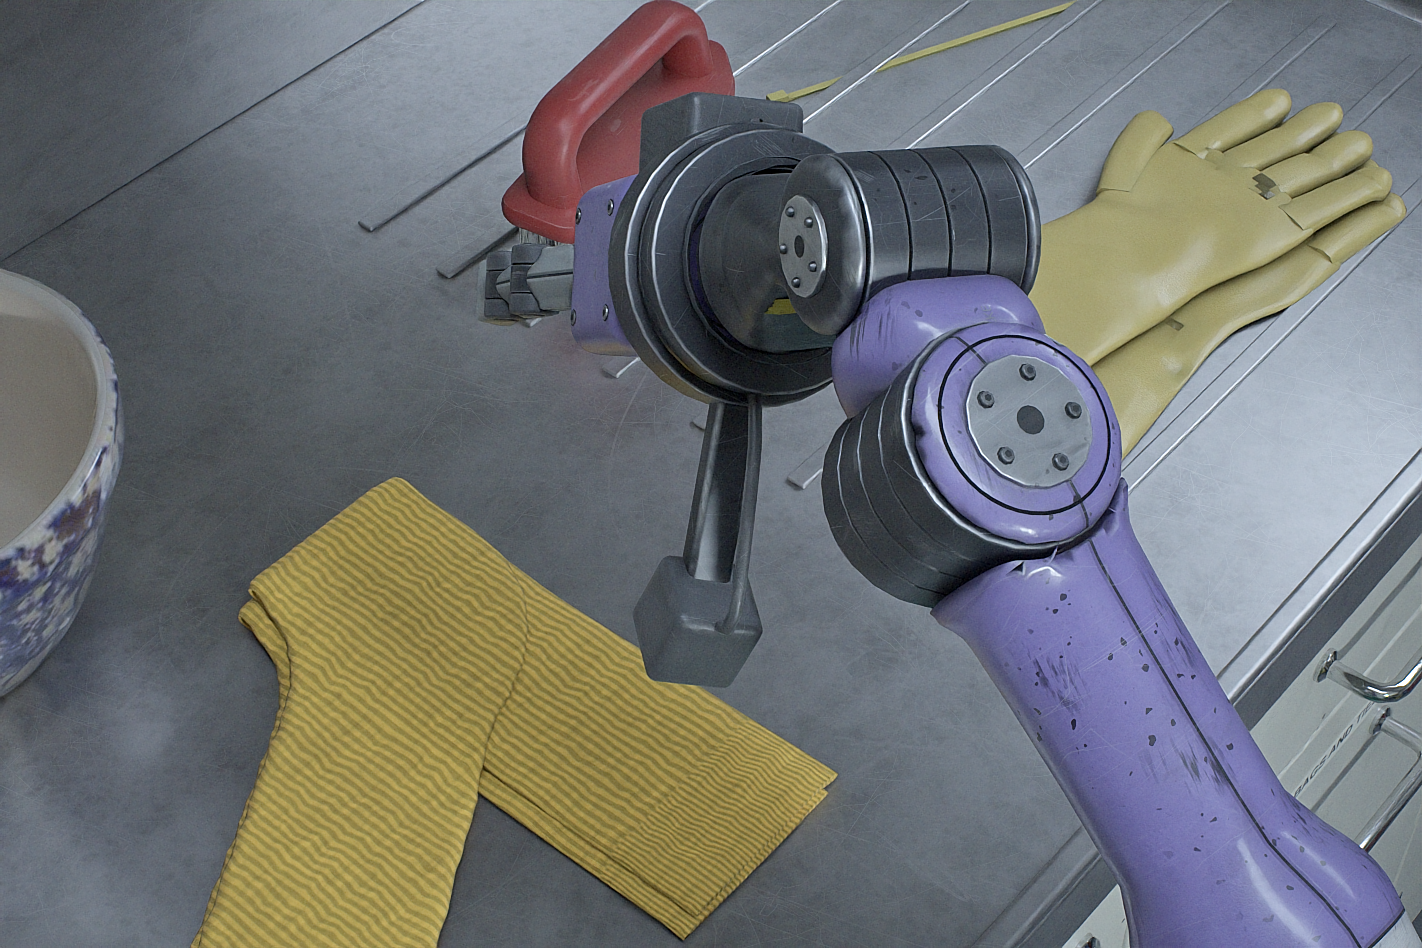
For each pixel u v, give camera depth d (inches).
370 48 47.36
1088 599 17.50
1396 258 41.95
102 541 34.61
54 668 35.70
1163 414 39.17
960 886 32.49
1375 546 36.97
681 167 21.10
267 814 33.29
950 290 18.07
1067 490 17.31
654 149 22.70
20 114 41.40
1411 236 42.38
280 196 43.94
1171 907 17.78
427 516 37.12
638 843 32.80
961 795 33.61
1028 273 18.60
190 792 33.95
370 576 36.19
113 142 43.50
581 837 33.05
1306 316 40.77
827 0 48.03
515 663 34.87
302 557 36.40
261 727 34.79
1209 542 37.05
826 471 18.69
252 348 40.88
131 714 35.02
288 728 34.41
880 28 47.46
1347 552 36.41
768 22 47.70
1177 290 40.66
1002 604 17.55
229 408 39.79
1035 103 45.51
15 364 36.56
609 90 40.69
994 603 17.56
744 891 32.51
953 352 17.44
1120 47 46.81
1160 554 36.89
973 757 34.10
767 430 39.11
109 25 42.05
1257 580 36.45
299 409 39.73
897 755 34.16
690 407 39.55
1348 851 17.94
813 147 21.48
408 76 46.63
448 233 43.03
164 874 32.91
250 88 45.69
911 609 36.18
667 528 37.54
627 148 42.27
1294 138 43.67
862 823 33.30
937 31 47.34
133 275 42.38
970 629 17.92
